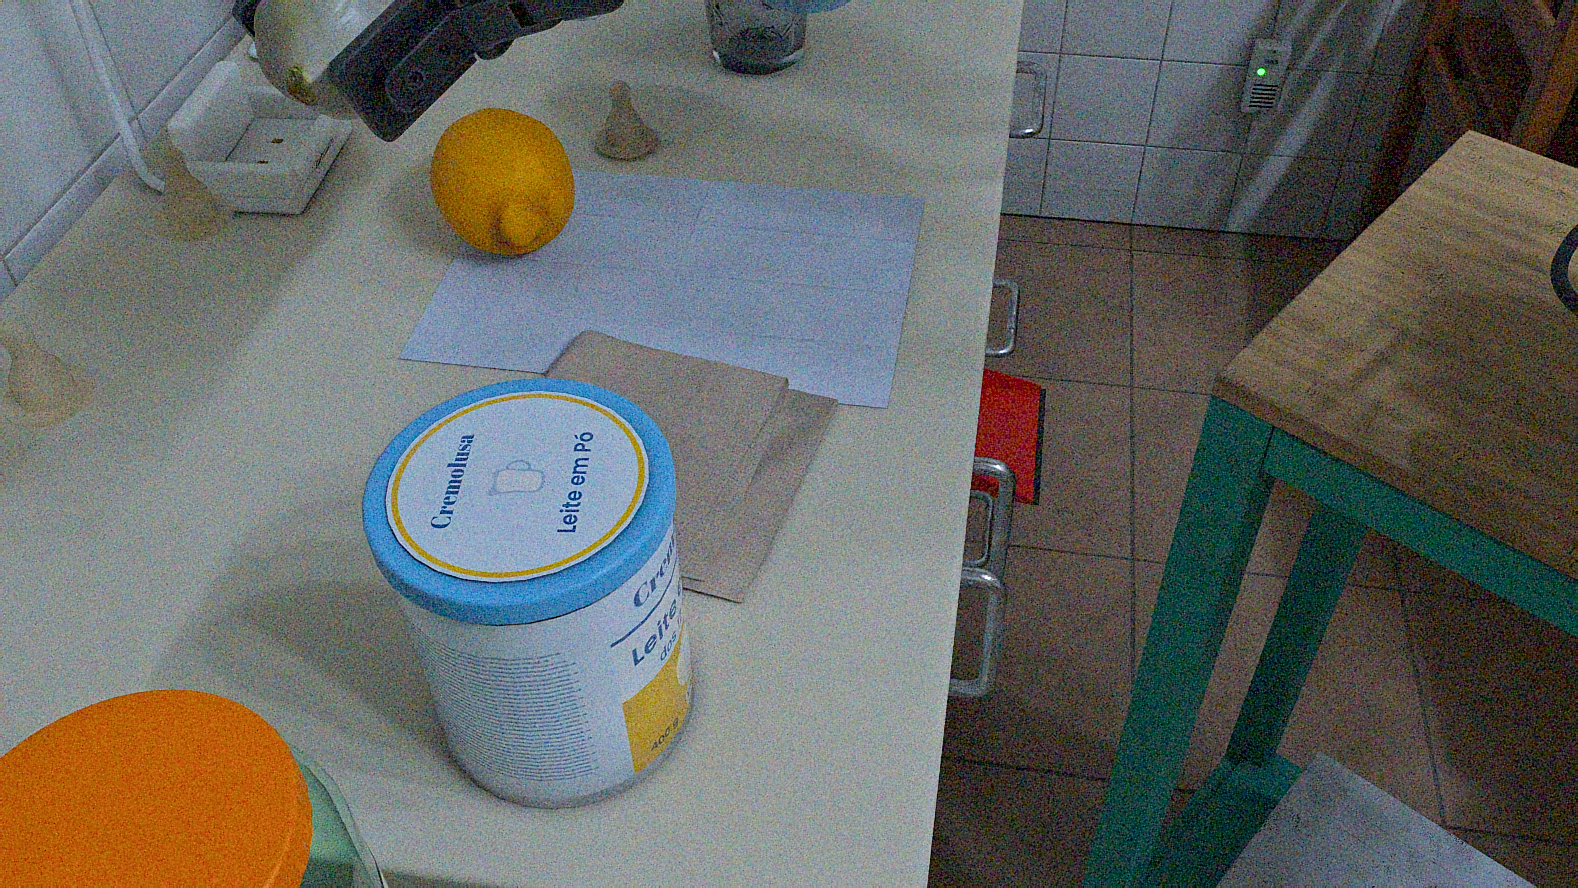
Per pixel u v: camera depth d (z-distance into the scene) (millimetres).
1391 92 2031
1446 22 1779
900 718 542
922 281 738
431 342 710
